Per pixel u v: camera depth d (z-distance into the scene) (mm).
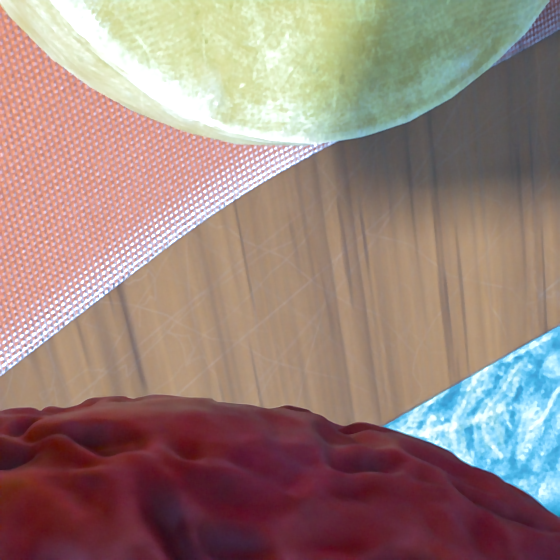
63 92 208
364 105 213
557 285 305
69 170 213
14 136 205
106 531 53
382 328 273
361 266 263
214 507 55
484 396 1462
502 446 1514
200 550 54
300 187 246
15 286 215
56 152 211
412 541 56
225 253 241
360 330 269
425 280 276
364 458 60
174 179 227
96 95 212
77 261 220
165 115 197
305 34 200
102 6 178
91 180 217
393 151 258
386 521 56
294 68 202
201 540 55
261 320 252
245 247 243
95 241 221
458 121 266
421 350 283
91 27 178
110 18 179
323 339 264
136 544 53
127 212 223
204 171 230
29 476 55
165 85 189
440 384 291
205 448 58
